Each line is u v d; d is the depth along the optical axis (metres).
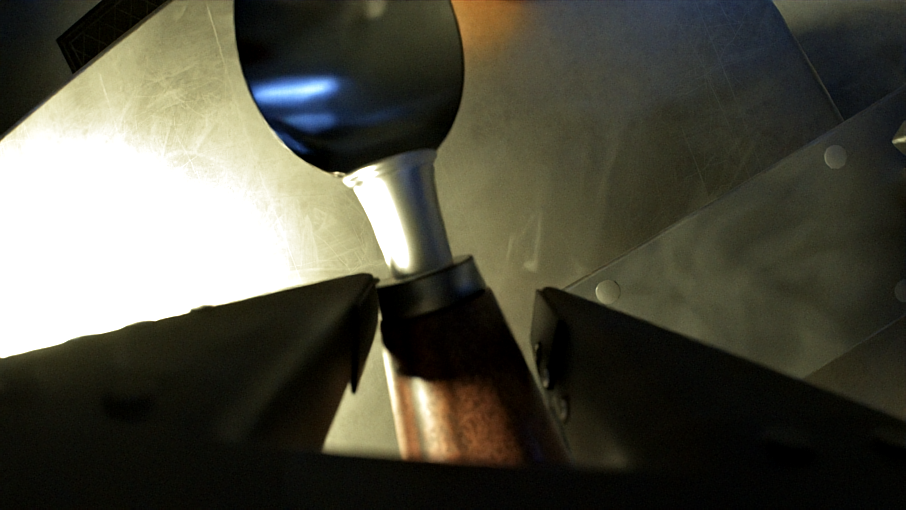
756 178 0.256
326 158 0.113
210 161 0.292
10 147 0.306
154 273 0.299
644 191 0.268
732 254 0.259
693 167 0.265
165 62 0.292
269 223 0.290
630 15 0.264
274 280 0.291
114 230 0.300
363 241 0.285
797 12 1.062
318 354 0.074
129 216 0.299
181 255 0.296
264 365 0.062
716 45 0.260
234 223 0.292
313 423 0.068
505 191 0.275
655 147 0.266
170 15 0.291
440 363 0.099
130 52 0.294
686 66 0.263
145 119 0.295
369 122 0.118
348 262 0.286
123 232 0.300
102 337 0.063
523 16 0.270
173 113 0.293
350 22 0.120
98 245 0.302
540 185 0.273
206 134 0.291
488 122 0.275
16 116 1.270
